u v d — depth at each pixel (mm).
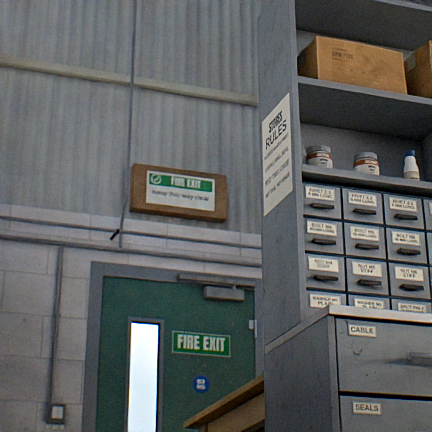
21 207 6100
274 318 2980
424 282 3057
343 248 3018
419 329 2748
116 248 6148
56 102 6613
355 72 3287
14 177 6276
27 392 5639
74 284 6004
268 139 3256
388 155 3470
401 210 3142
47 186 6340
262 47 3446
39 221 5953
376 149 3464
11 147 6372
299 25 3548
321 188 3076
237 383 6082
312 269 2945
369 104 3306
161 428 5805
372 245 3028
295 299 2868
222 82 7123
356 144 3445
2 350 5693
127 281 6128
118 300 6056
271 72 3331
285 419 2796
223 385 6047
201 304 6225
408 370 2683
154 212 6444
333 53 3287
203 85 7046
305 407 2696
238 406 3338
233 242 6480
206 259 6320
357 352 2655
